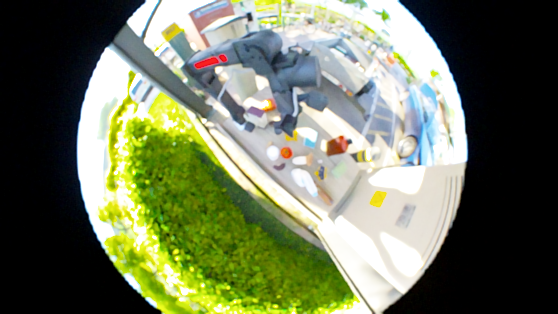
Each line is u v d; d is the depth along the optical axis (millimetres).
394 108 1435
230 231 807
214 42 324
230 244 628
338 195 492
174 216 445
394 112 1414
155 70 348
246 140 573
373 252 133
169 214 421
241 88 790
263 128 559
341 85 1219
